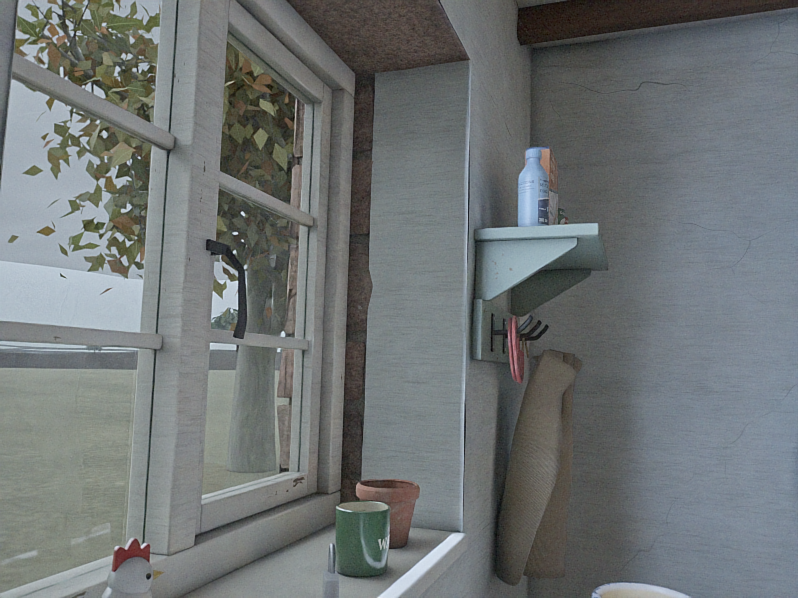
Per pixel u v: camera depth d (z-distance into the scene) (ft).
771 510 5.812
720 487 5.964
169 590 2.773
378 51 4.317
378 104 4.601
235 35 3.506
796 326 5.886
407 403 4.301
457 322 4.249
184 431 2.873
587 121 6.703
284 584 3.016
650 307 6.324
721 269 6.152
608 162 6.590
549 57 6.905
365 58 4.420
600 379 6.400
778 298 5.964
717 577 5.893
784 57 6.149
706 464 6.020
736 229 6.141
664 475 6.126
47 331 2.325
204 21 3.029
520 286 5.637
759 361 5.956
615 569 6.198
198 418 2.965
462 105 4.389
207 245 2.997
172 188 2.958
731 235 6.151
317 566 3.302
